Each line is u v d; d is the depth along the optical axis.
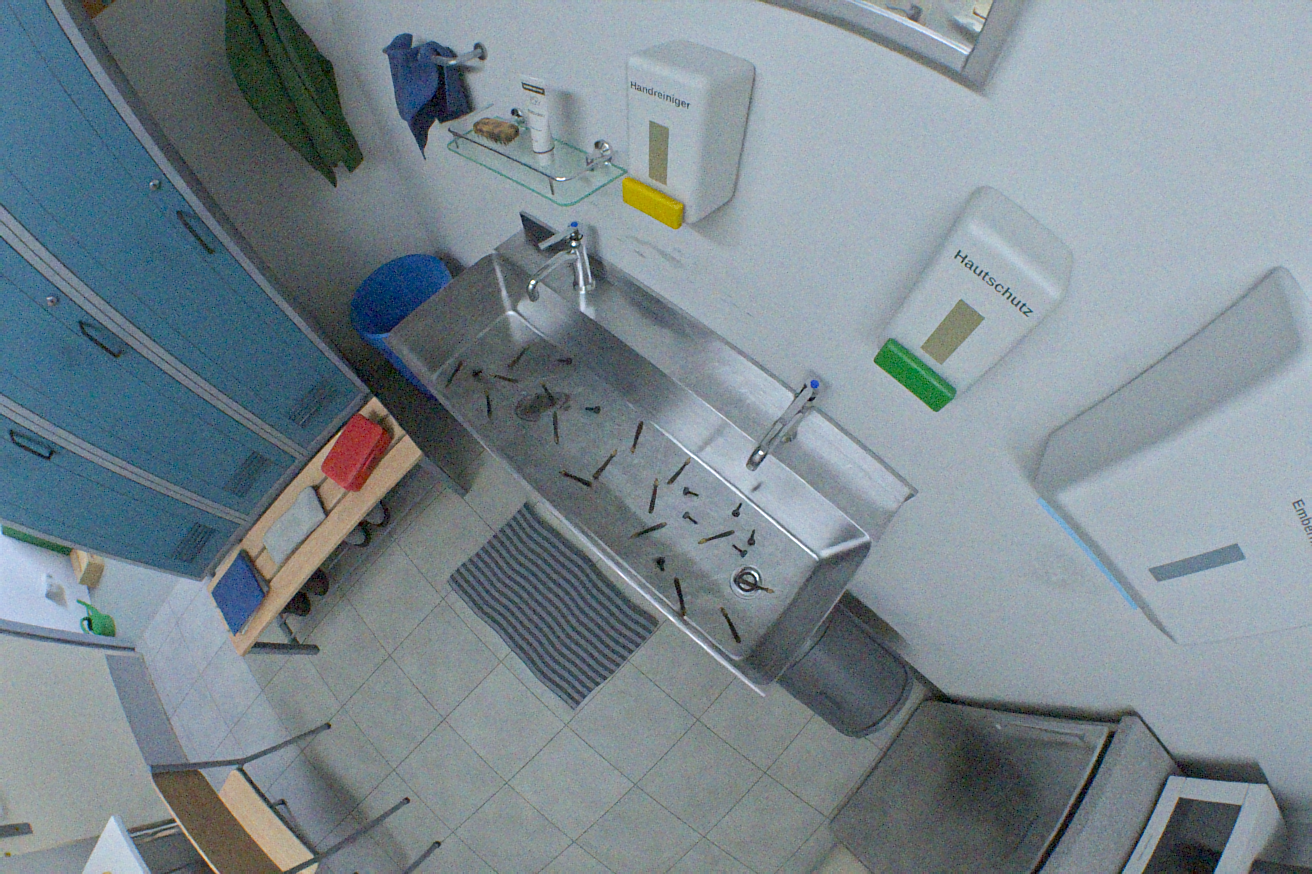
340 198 1.167
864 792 1.171
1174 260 0.200
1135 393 0.280
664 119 0.399
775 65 0.351
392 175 1.261
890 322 0.417
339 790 1.209
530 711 1.359
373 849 1.135
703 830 1.216
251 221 0.961
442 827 1.193
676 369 0.840
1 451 0.346
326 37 0.735
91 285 0.427
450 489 1.623
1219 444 0.171
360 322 1.318
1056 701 0.764
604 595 1.492
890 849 0.857
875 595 1.140
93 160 0.305
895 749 1.225
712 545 0.914
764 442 0.665
